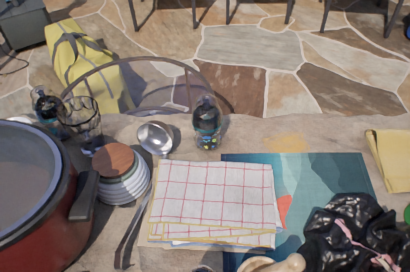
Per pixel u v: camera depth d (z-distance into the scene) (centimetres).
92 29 275.8
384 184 68.0
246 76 231.4
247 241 59.6
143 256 60.1
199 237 60.1
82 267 59.2
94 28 276.7
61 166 50.9
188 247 60.6
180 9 291.7
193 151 75.0
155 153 74.8
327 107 209.8
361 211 62.4
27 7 242.2
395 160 70.2
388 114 204.3
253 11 285.6
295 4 290.8
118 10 294.5
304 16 278.0
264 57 244.4
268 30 267.0
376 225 59.3
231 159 73.1
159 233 61.2
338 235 56.9
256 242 59.5
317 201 65.9
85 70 189.9
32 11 240.4
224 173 67.4
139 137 74.0
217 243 59.6
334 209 63.9
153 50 254.4
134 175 64.9
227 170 67.5
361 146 74.3
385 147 71.7
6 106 220.0
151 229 62.0
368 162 71.5
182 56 248.5
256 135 77.4
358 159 72.0
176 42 260.2
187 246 60.7
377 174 69.5
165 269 58.5
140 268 58.7
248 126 79.2
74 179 53.5
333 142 75.3
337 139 75.8
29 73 241.4
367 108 208.1
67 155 52.7
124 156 65.3
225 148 75.2
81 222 55.9
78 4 303.1
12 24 239.1
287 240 61.0
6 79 237.9
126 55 251.4
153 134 75.9
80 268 59.1
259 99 216.4
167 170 68.1
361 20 271.5
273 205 62.2
